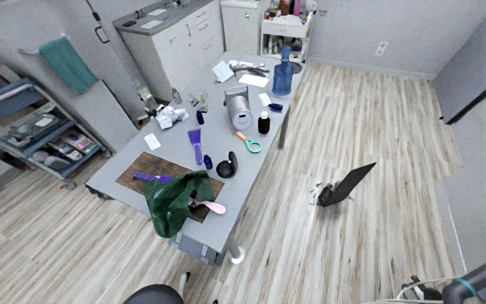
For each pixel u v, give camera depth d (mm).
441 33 2191
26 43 1172
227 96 914
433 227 1395
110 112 1741
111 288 1249
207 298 1190
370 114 2177
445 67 2336
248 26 2460
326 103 2334
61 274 1316
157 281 1258
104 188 753
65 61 1282
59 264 1355
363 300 1153
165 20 1844
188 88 1170
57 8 1418
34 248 1432
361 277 1223
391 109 2214
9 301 1242
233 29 2570
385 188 1599
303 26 2233
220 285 1229
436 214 1451
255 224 1463
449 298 483
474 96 1772
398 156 1796
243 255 1328
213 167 793
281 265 1283
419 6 2105
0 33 1079
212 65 1338
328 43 2700
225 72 1206
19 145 1381
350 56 2709
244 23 2453
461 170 1414
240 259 1313
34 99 1342
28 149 1371
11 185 1789
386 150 1846
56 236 1476
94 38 1666
